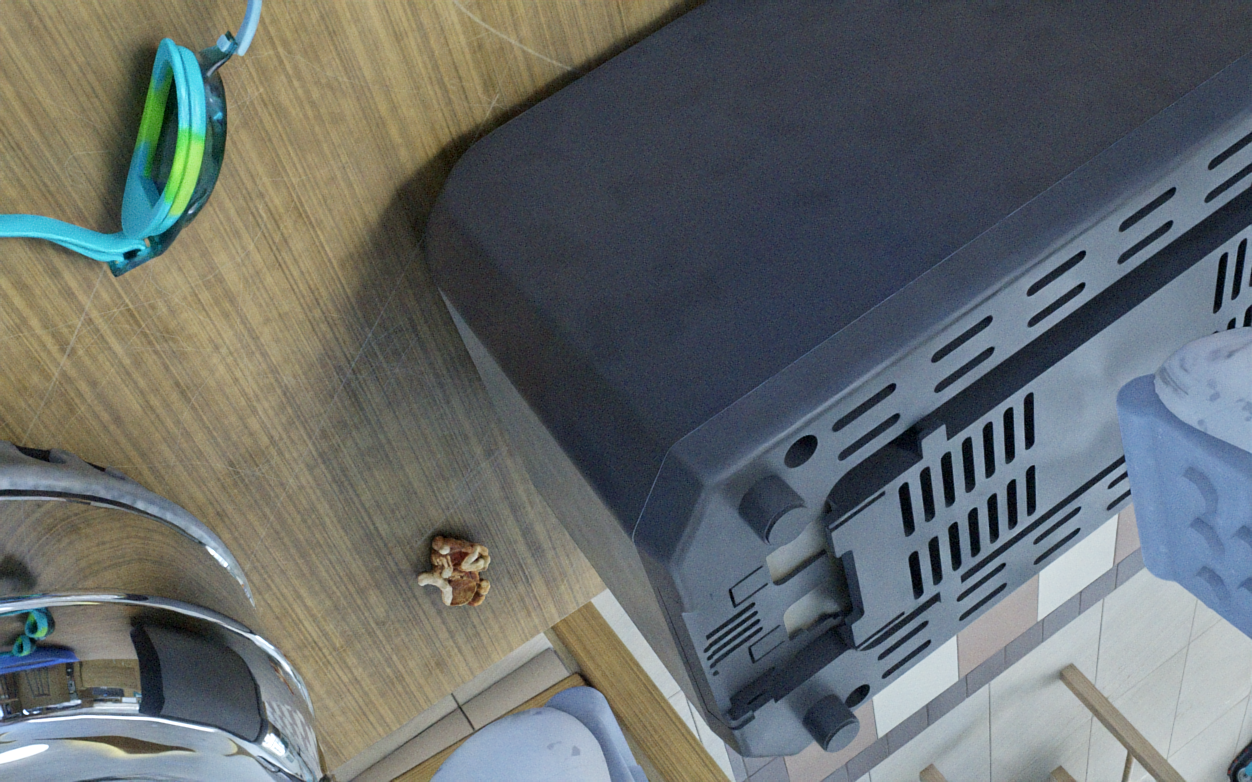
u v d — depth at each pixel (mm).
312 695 579
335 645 569
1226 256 412
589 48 466
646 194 410
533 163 432
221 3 389
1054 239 365
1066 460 430
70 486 415
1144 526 97
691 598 366
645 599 407
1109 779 3819
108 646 371
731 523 356
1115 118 384
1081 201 370
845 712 437
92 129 390
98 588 382
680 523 350
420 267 480
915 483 388
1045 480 430
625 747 87
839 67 426
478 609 606
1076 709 3366
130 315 430
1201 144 375
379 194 454
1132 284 403
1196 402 88
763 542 370
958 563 433
